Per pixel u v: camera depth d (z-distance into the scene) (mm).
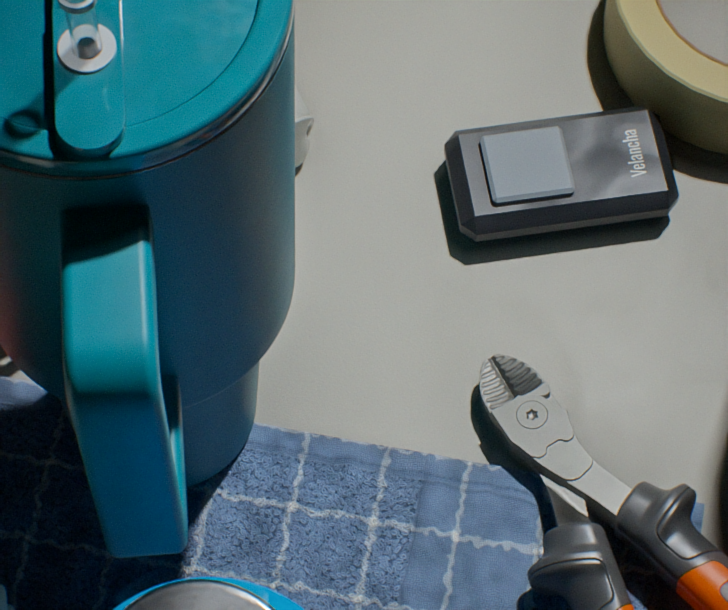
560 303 773
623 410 754
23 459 739
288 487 736
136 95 510
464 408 754
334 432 749
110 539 580
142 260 515
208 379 627
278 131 548
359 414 753
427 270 779
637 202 773
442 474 737
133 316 508
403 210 790
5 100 509
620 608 692
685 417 753
